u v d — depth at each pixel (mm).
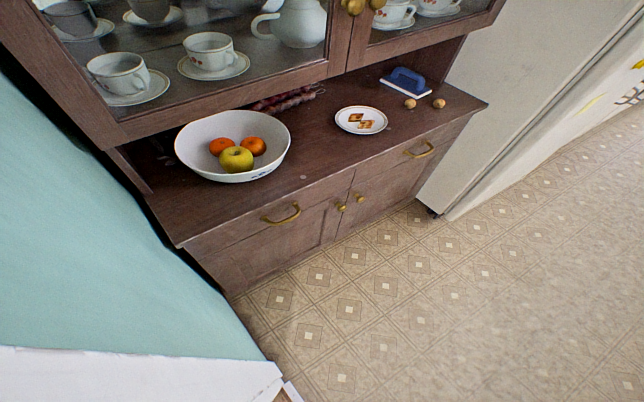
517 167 1142
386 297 1315
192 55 551
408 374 1134
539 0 732
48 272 166
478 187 1197
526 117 907
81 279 196
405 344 1198
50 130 392
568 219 1587
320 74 611
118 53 529
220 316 710
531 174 1785
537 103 863
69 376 109
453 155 1204
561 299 1321
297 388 1100
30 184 222
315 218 985
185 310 414
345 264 1408
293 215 773
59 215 233
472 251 1461
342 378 1122
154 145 793
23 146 261
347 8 491
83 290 189
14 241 156
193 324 401
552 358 1175
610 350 1196
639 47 653
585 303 1312
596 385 1121
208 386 246
